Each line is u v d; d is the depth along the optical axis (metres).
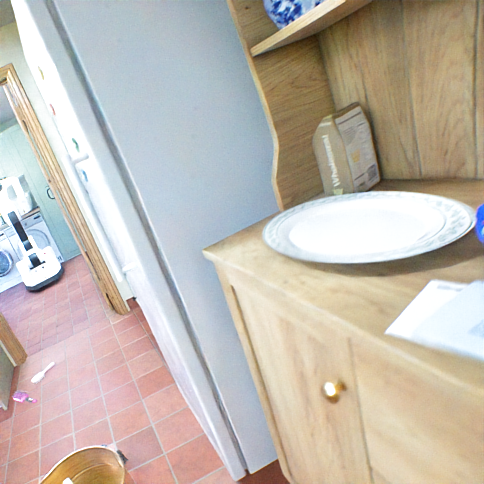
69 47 0.727
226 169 0.860
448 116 0.556
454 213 0.455
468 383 0.266
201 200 0.866
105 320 2.935
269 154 0.875
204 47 0.775
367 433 0.466
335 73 0.725
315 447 0.715
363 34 0.624
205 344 0.971
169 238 0.873
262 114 0.845
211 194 0.868
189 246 0.889
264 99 0.737
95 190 1.058
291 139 0.772
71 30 0.708
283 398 0.785
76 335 2.898
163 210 0.852
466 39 0.497
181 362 0.996
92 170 0.889
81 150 0.914
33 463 1.699
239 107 0.828
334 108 0.776
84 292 3.773
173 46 0.761
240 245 0.746
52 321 3.396
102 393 2.039
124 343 2.466
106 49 0.733
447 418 0.313
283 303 0.562
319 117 0.774
